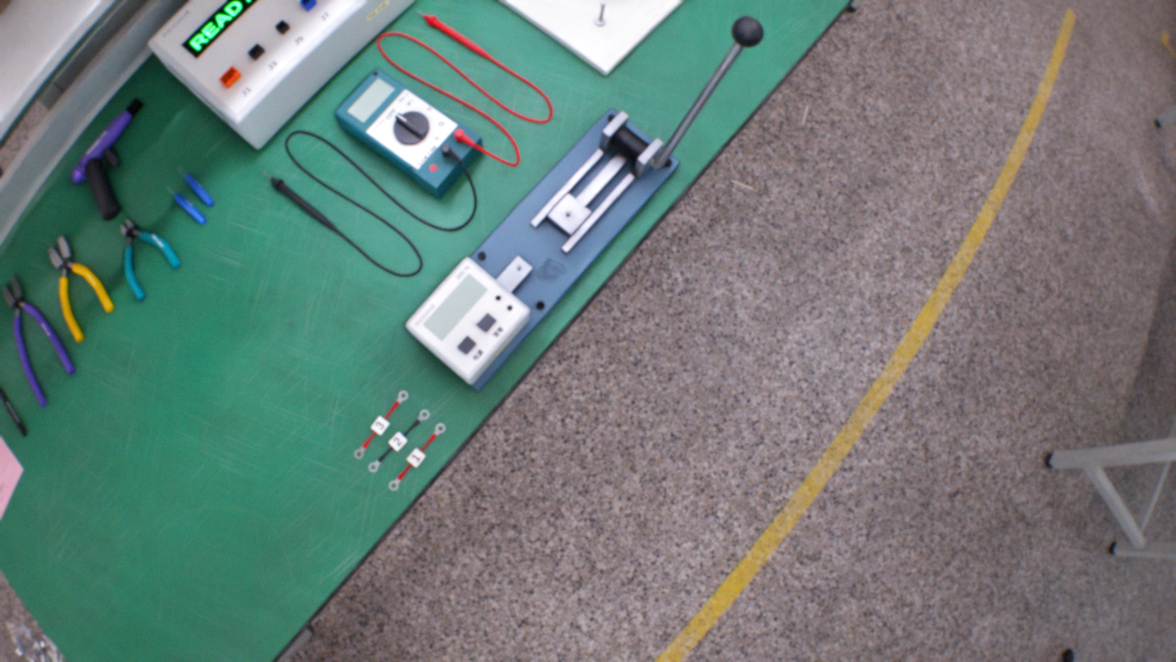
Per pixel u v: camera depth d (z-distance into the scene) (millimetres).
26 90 506
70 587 826
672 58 976
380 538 864
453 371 897
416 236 922
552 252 906
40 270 897
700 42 983
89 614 822
